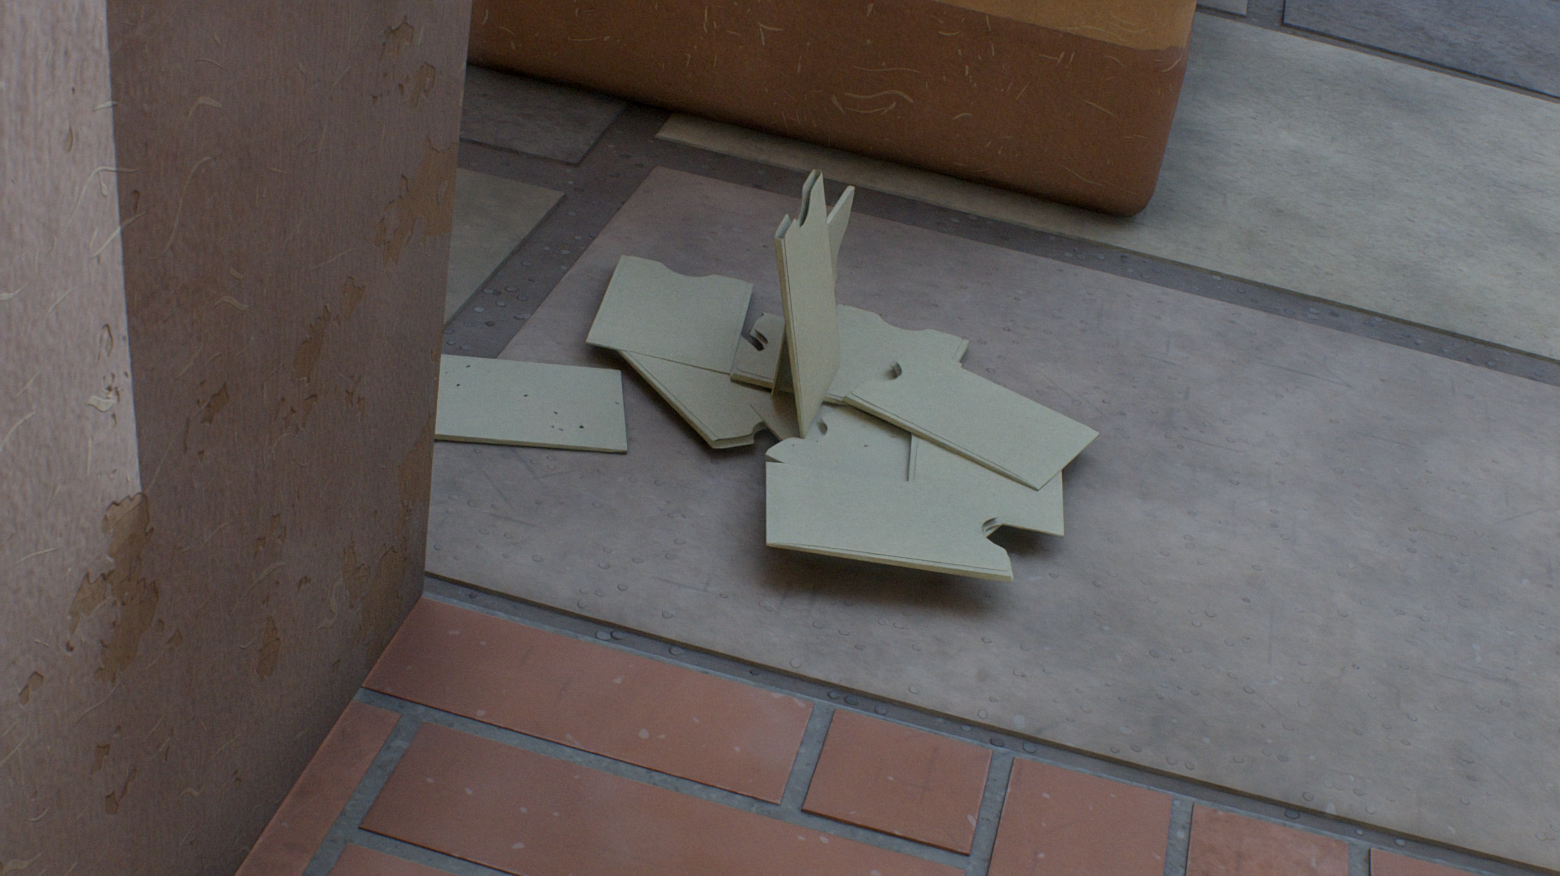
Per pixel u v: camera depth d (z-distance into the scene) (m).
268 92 0.456
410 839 0.592
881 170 1.048
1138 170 1.015
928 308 0.927
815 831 0.622
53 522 0.403
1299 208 1.094
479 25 1.057
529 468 0.766
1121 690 0.705
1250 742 0.691
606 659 0.677
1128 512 0.805
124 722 0.463
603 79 1.057
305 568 0.564
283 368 0.510
